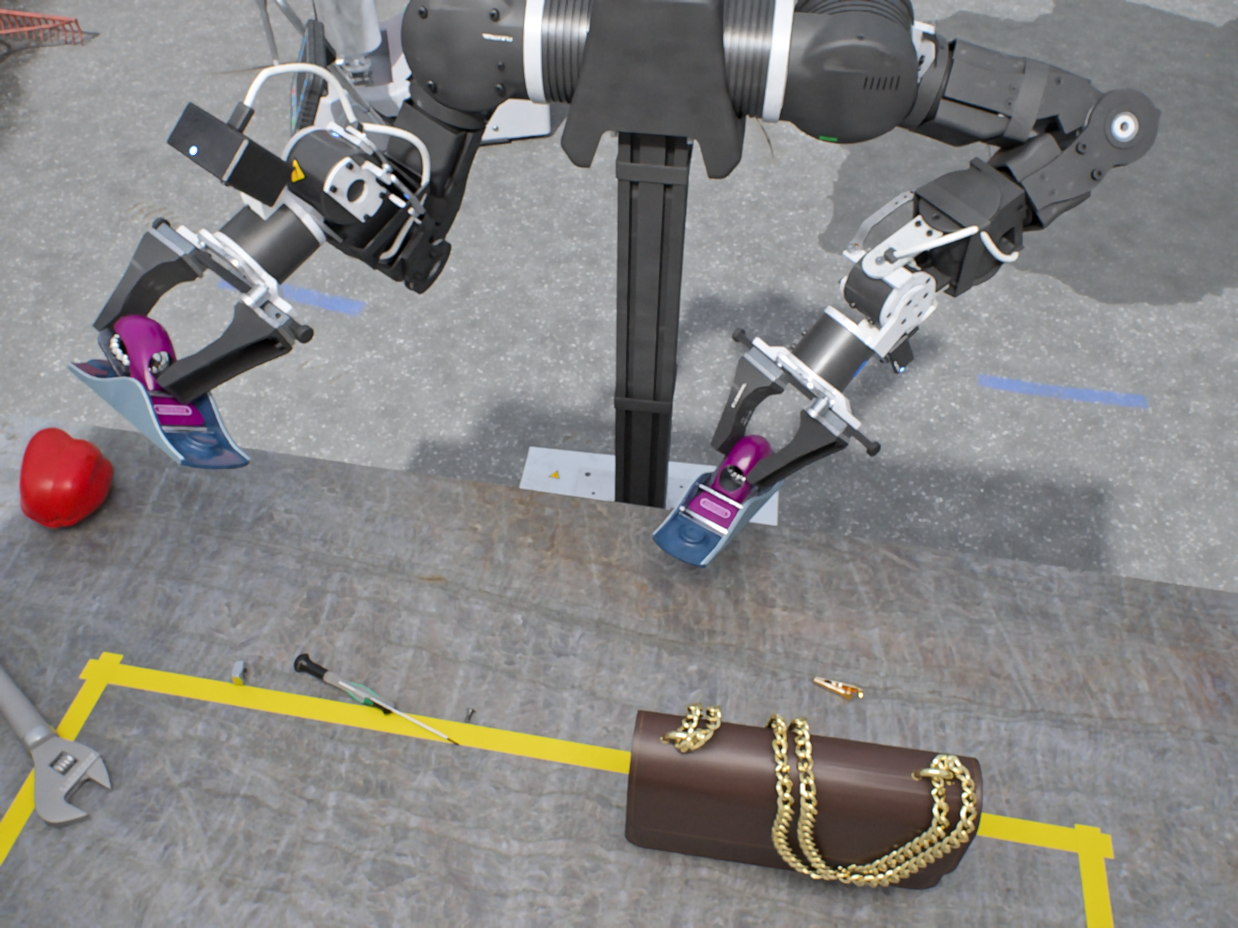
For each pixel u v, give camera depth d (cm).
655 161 86.7
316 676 85.2
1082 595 92.7
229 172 64.2
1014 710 84.9
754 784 66.2
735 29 76.9
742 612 91.0
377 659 87.3
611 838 77.2
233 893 74.2
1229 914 74.1
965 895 74.8
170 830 77.2
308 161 72.8
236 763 80.8
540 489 141.9
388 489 100.0
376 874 75.2
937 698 85.5
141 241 74.1
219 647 87.9
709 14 74.2
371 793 79.3
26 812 77.9
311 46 228.9
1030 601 92.2
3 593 91.3
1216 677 87.2
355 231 80.9
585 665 87.2
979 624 90.5
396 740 82.3
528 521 97.6
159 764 80.7
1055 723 84.1
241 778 80.0
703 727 67.9
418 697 84.9
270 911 73.4
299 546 95.2
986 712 84.7
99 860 75.6
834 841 68.9
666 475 120.0
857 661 87.8
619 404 109.1
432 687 85.6
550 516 98.0
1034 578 93.9
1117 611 91.6
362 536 96.1
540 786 79.9
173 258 72.8
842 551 95.7
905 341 87.8
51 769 78.7
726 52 77.3
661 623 90.1
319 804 78.7
